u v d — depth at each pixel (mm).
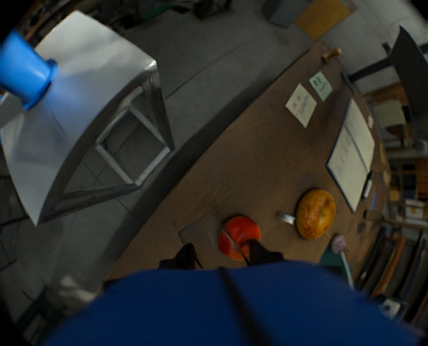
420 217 1565
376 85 1290
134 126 963
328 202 268
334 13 842
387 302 146
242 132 265
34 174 130
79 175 848
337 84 353
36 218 130
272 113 281
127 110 823
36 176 132
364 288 1129
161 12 901
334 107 341
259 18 1218
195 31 1034
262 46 1224
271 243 289
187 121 1066
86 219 868
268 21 1233
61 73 131
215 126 1122
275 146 284
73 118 154
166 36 966
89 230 874
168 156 1040
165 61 990
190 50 1038
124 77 175
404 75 76
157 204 1028
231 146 260
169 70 1005
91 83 158
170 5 902
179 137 1056
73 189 831
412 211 1735
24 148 115
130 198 974
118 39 161
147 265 226
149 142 1000
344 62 1477
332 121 336
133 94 216
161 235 233
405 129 1034
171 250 238
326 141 327
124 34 842
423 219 1448
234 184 264
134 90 209
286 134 291
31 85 80
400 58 66
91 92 160
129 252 218
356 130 357
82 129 161
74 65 139
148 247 227
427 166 962
